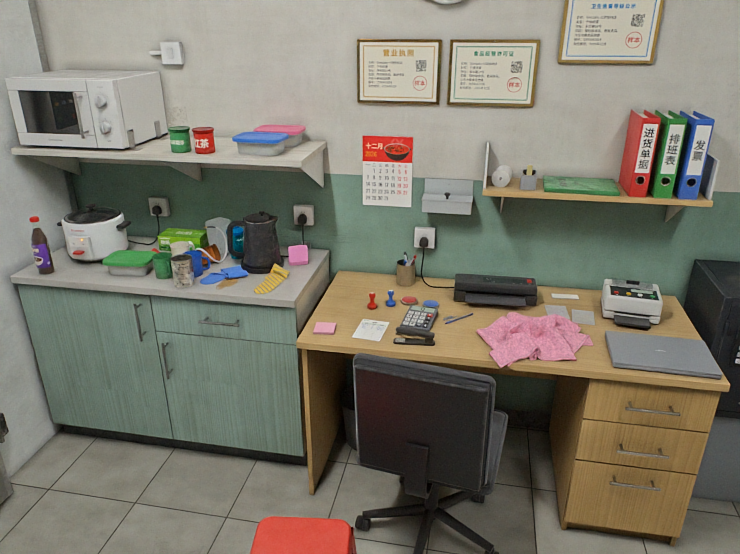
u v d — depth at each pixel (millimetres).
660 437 2066
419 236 2598
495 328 2245
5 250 2486
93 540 2303
